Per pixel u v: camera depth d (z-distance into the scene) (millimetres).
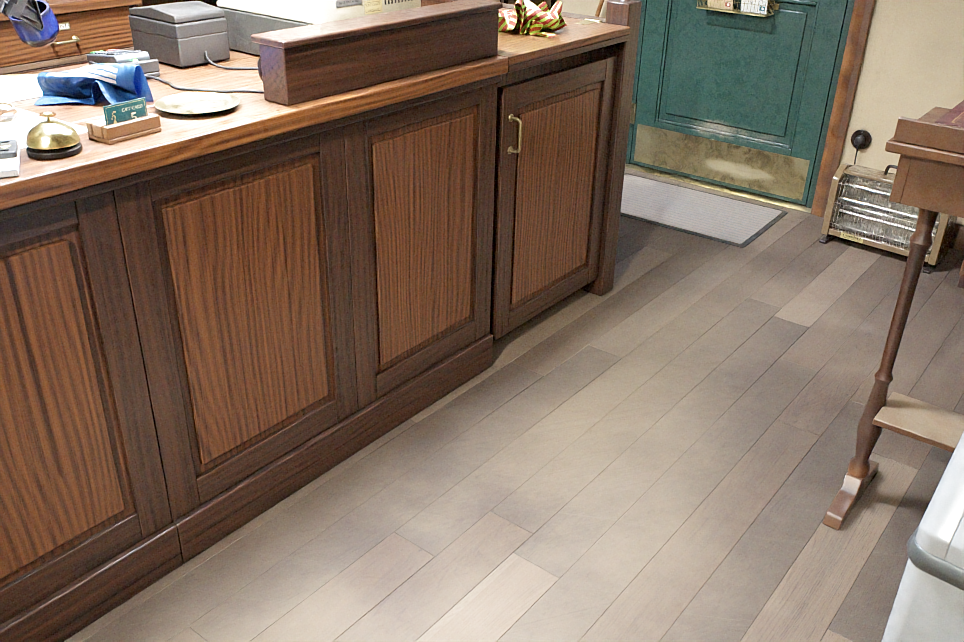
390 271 2221
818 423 2487
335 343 2136
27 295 1489
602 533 2067
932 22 3390
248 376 1947
